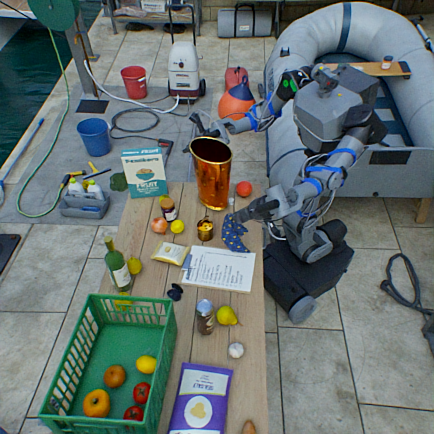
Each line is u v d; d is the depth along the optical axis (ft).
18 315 8.577
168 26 18.377
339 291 8.794
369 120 5.238
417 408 7.202
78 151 12.436
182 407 4.318
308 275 8.414
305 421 7.037
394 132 10.692
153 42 17.677
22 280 9.183
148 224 6.435
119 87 15.082
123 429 3.910
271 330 8.178
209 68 16.036
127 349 4.956
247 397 4.566
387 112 11.280
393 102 11.639
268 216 5.069
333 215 10.381
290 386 7.427
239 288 5.538
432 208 10.470
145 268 5.828
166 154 12.167
